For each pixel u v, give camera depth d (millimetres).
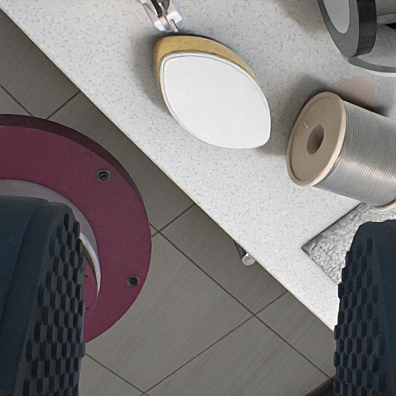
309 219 499
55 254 98
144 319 1604
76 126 1321
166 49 384
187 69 385
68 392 108
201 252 1559
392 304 96
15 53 1212
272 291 1679
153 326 1622
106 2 380
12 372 80
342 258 521
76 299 114
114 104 412
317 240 506
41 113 1285
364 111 433
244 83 400
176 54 380
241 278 1630
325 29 431
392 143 431
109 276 1457
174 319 1631
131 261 1456
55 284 101
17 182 1277
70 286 110
